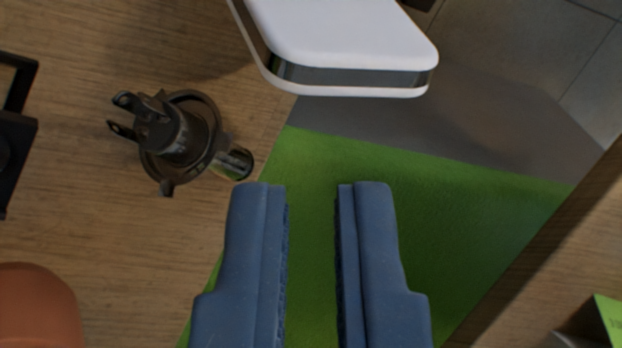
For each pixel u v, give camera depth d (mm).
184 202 355
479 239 931
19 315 310
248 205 137
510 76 1397
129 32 286
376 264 122
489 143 1069
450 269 955
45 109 297
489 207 893
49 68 286
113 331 402
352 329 110
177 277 389
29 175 316
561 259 497
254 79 320
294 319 921
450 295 997
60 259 354
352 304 115
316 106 909
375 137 911
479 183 870
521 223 936
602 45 1419
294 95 332
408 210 849
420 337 108
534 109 1305
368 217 133
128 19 283
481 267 975
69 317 330
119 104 274
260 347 107
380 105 1003
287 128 761
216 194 358
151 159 305
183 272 388
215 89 317
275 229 132
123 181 335
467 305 1027
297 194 774
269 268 122
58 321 320
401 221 858
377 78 214
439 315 1022
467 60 1336
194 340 108
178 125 279
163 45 295
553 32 1356
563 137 1247
